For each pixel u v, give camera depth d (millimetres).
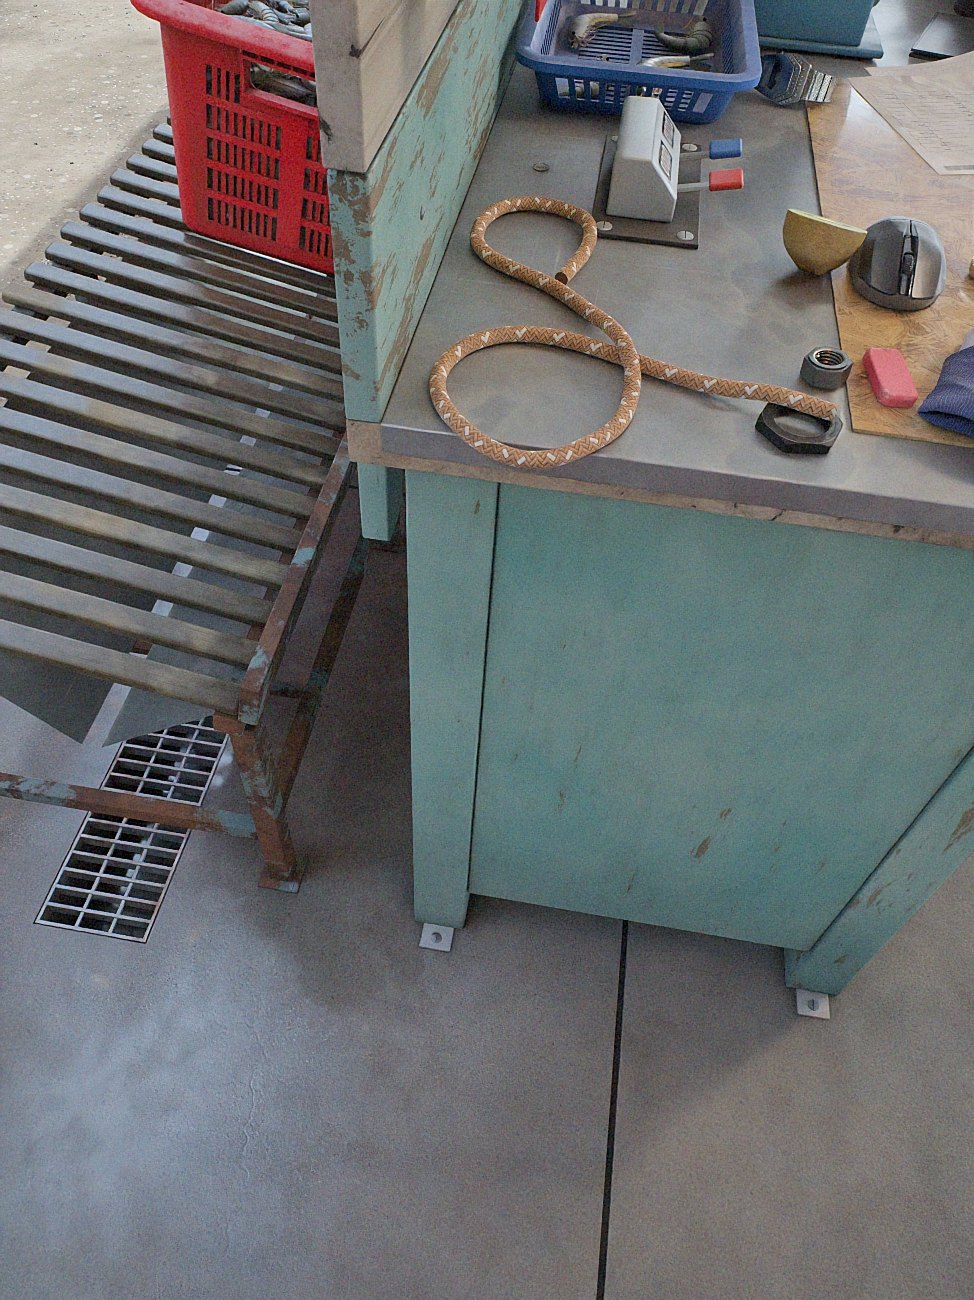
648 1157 1066
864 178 813
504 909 1247
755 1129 1090
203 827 1180
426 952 1206
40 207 2383
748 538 654
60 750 1373
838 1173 1065
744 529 649
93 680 1169
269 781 1072
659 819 951
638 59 965
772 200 785
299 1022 1144
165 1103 1080
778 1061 1139
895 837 906
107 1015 1139
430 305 660
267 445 1460
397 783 1362
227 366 1261
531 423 580
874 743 803
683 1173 1058
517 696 834
